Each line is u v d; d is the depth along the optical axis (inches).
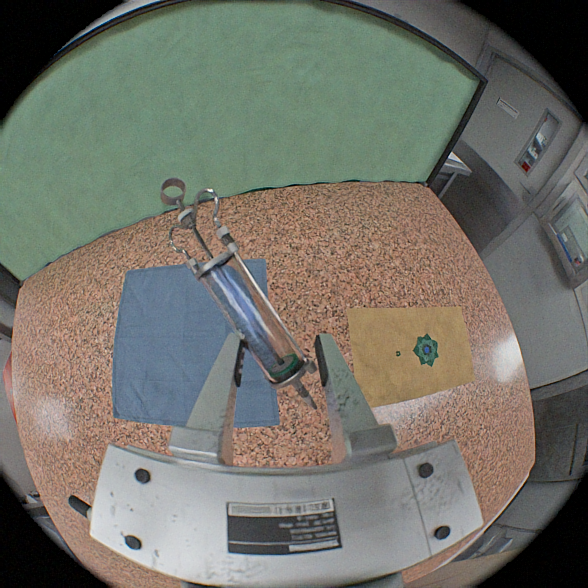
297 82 12.62
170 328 16.11
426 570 6.11
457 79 11.06
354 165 24.11
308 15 6.07
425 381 16.38
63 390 11.74
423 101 15.34
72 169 10.49
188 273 18.22
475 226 66.45
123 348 14.78
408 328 18.31
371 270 20.44
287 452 13.39
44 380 11.33
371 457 2.70
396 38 7.82
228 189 21.75
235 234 20.50
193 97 11.41
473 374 16.91
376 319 18.33
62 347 13.40
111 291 16.65
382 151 22.16
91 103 6.60
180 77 9.20
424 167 26.29
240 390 14.93
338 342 17.23
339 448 2.95
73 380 12.50
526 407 15.29
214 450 2.48
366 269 20.41
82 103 5.91
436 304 19.80
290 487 2.04
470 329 19.10
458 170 33.81
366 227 22.78
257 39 7.98
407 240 22.88
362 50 9.72
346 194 24.82
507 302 56.96
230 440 3.29
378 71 11.97
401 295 19.69
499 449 13.17
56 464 7.65
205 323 16.66
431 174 26.99
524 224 42.27
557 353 33.38
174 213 21.08
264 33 7.53
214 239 20.04
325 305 18.42
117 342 14.85
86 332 14.63
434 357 17.38
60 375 12.23
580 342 22.80
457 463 2.00
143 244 19.10
